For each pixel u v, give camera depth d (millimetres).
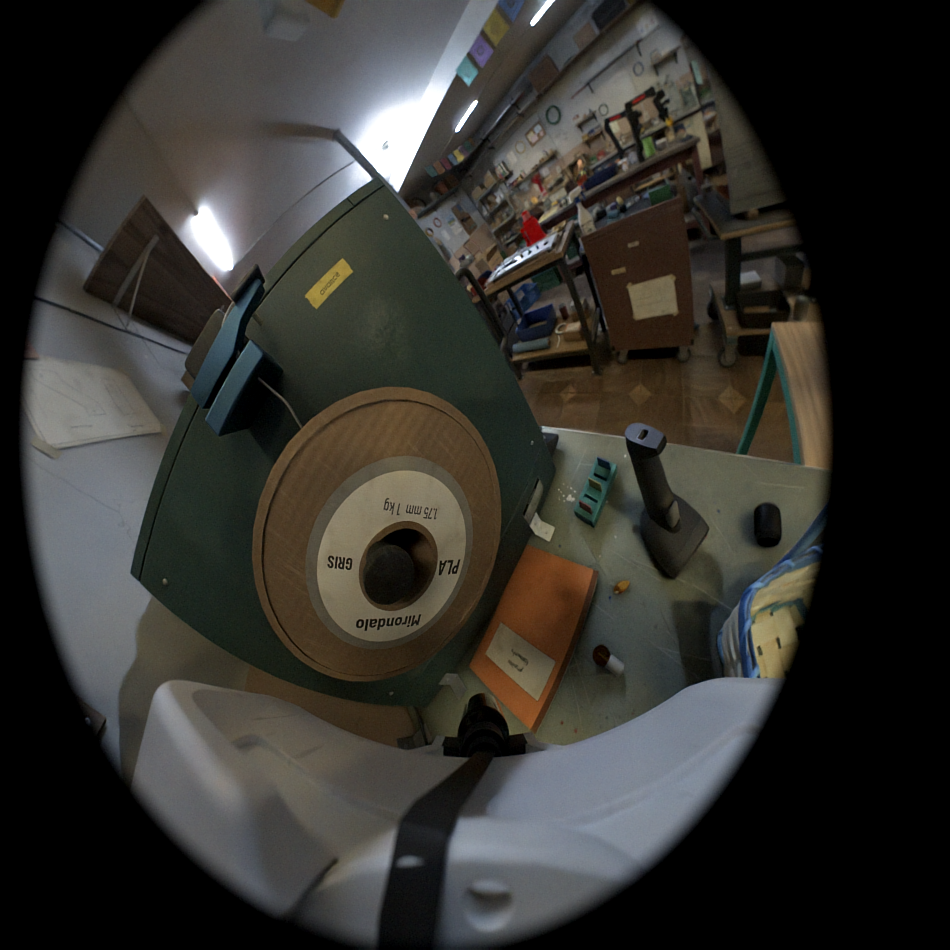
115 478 112
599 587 209
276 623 93
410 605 140
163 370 359
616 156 1312
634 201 547
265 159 694
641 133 918
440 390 222
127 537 102
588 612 203
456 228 3894
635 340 871
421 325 206
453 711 241
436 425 138
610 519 243
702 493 134
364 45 468
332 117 821
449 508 149
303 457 101
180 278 425
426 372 213
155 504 90
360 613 121
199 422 114
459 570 159
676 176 856
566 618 216
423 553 159
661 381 781
